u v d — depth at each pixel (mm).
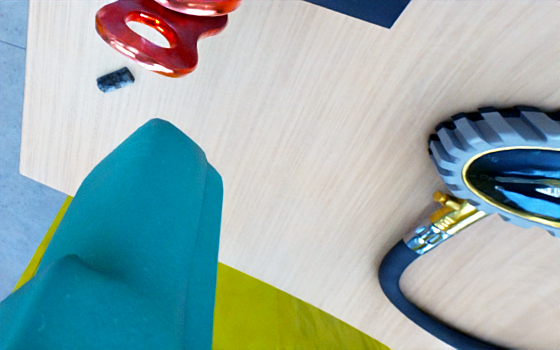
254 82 346
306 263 402
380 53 300
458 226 313
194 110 380
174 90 379
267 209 394
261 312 585
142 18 129
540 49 272
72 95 430
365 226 362
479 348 360
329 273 396
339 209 364
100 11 123
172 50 117
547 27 267
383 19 159
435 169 321
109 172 50
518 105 287
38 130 471
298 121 345
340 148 341
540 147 266
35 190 1866
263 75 341
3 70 1637
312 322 696
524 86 282
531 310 343
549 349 351
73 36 398
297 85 333
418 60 294
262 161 374
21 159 503
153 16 130
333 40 309
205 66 357
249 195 395
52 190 1821
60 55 414
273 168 373
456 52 284
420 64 294
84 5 379
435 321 367
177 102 383
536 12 265
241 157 381
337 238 377
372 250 369
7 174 1897
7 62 1611
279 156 366
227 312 613
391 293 363
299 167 363
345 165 346
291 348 561
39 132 472
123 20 120
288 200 381
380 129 323
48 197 1851
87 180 57
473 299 355
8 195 1958
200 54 354
